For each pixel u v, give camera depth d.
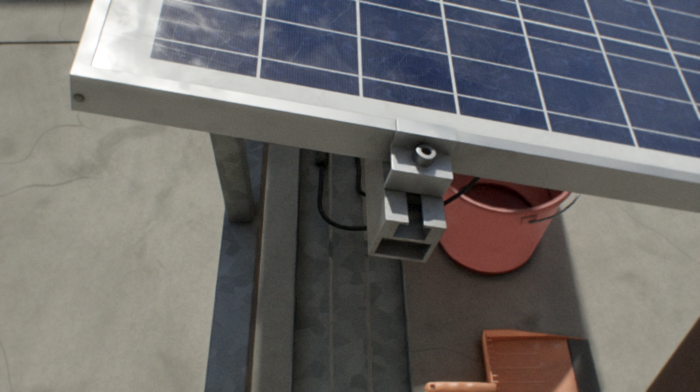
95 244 1.641
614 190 0.517
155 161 1.794
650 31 0.625
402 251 0.494
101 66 0.437
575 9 0.615
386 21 0.537
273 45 0.489
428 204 0.476
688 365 0.327
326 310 0.829
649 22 0.634
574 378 1.438
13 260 1.614
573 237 1.654
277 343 1.489
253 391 1.425
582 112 0.531
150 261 1.613
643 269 1.601
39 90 1.950
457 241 1.527
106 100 0.441
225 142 0.729
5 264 1.607
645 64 0.591
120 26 0.462
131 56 0.448
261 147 0.902
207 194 1.730
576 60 0.570
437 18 0.556
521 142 0.491
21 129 1.861
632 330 1.508
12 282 1.579
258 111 0.451
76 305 1.544
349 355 0.794
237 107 0.448
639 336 1.500
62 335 1.500
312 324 0.818
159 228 1.668
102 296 1.557
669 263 1.611
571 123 0.520
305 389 0.770
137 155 1.807
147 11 0.477
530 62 0.552
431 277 1.588
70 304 1.545
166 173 1.770
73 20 2.133
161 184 1.749
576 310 1.537
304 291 0.844
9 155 1.806
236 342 0.737
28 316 1.527
